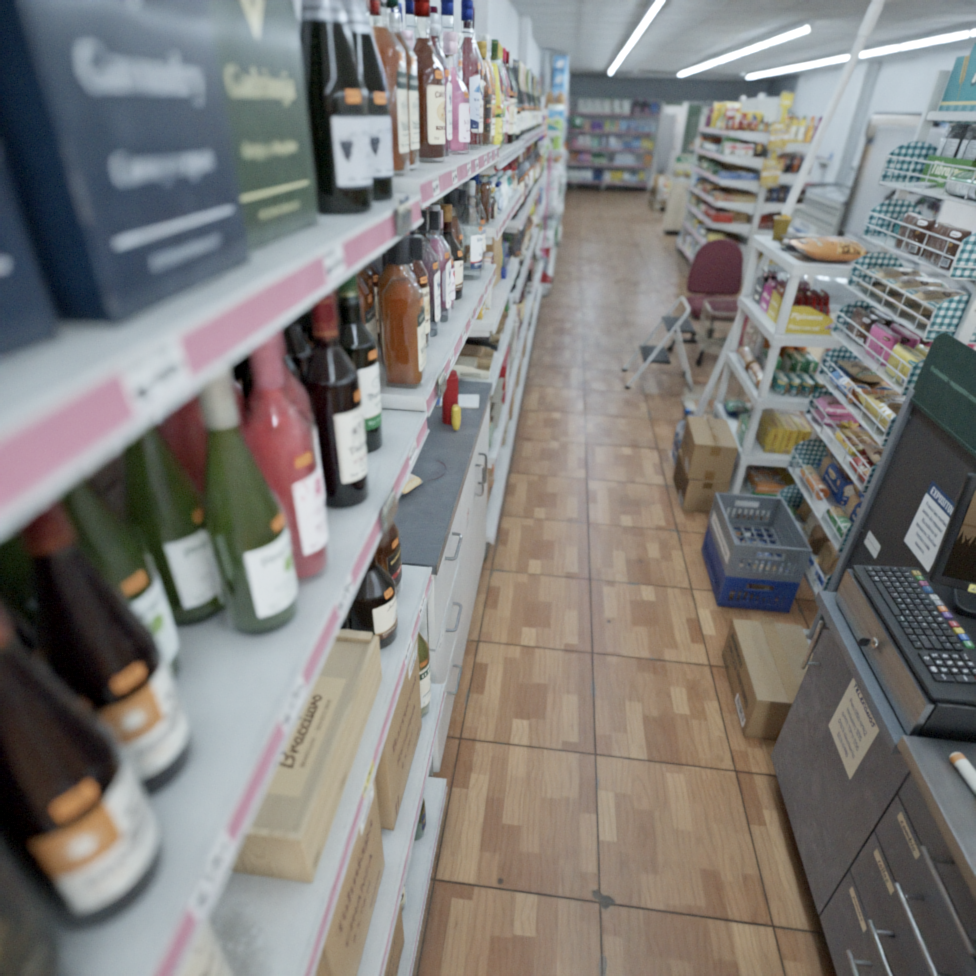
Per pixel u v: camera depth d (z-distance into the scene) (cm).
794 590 257.5
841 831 147.8
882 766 133.3
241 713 59.4
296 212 66.3
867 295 225.1
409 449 106.2
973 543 132.4
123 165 37.2
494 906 164.2
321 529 73.9
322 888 81.6
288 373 73.5
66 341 35.7
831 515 242.3
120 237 37.4
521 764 200.0
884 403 214.9
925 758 114.6
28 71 31.0
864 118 1009.1
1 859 34.1
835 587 224.1
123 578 54.0
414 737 138.6
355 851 96.9
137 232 38.9
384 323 114.9
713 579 276.2
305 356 88.6
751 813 188.1
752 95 1541.7
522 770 198.2
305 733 89.9
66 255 35.8
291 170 64.3
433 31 133.7
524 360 480.3
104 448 32.7
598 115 1595.6
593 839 180.1
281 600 67.0
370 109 83.5
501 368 297.4
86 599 43.1
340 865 86.0
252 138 56.2
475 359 254.7
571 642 246.5
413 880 156.0
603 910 164.2
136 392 35.4
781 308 271.4
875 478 201.3
